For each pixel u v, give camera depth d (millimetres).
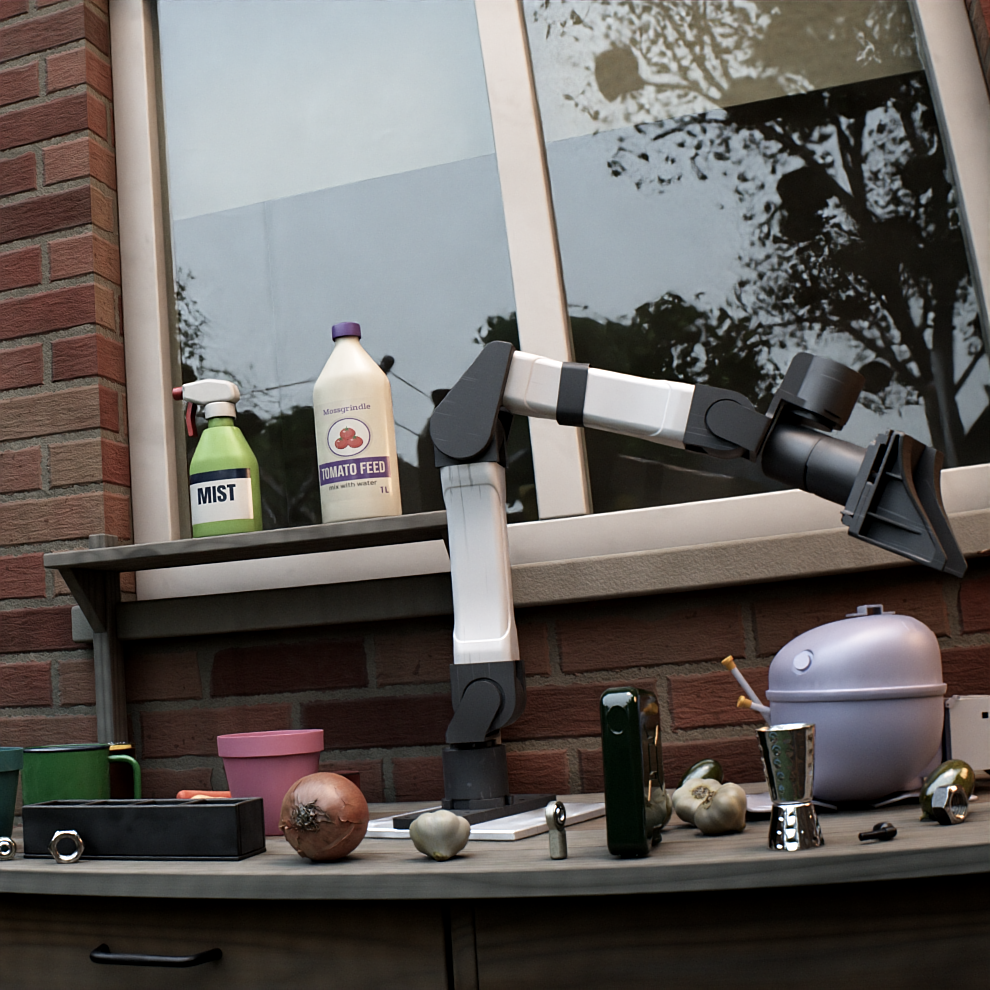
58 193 1947
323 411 1555
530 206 1712
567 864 955
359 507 1508
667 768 1436
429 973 1004
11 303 1947
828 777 1047
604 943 953
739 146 2966
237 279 3224
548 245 1692
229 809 1133
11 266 1959
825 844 900
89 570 1701
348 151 1963
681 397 1216
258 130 2037
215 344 3039
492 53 1773
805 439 1166
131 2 2053
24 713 1812
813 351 2814
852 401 1168
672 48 1773
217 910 1091
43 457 1874
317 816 1062
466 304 3195
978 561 1328
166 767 1705
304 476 3298
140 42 2031
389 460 1520
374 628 1619
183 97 2108
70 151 1951
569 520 1616
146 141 1991
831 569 1367
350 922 1040
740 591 1437
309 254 3403
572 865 947
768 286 2883
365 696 1608
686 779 1224
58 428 1872
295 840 1073
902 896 866
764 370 2856
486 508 1281
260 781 1298
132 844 1167
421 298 3249
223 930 1085
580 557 1602
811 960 885
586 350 3045
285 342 3388
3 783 1260
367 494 1509
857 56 1656
